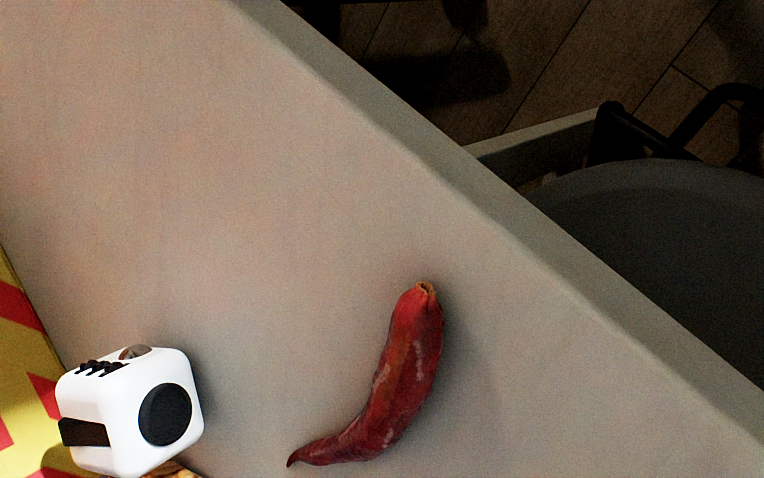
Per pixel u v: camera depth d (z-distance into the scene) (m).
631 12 0.809
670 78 0.803
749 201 0.382
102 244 0.237
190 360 0.225
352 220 0.174
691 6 0.773
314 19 1.063
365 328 0.180
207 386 0.223
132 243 0.227
